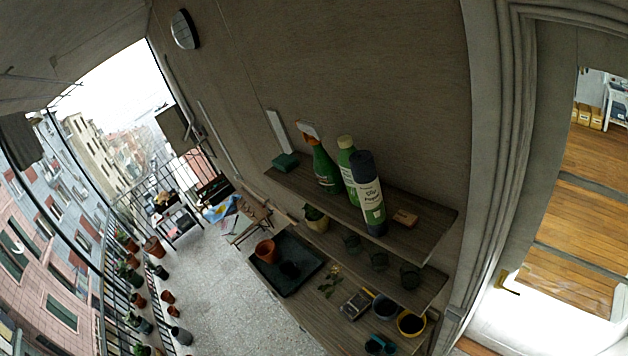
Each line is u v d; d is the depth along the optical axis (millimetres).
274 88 868
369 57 488
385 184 704
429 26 349
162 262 3145
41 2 421
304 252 1553
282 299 1316
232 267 2748
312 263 1464
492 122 343
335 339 1041
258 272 1526
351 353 959
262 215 2181
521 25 232
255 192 2037
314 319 1163
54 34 768
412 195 636
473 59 308
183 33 1083
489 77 305
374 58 480
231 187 2984
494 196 418
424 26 355
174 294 2592
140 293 1910
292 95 807
